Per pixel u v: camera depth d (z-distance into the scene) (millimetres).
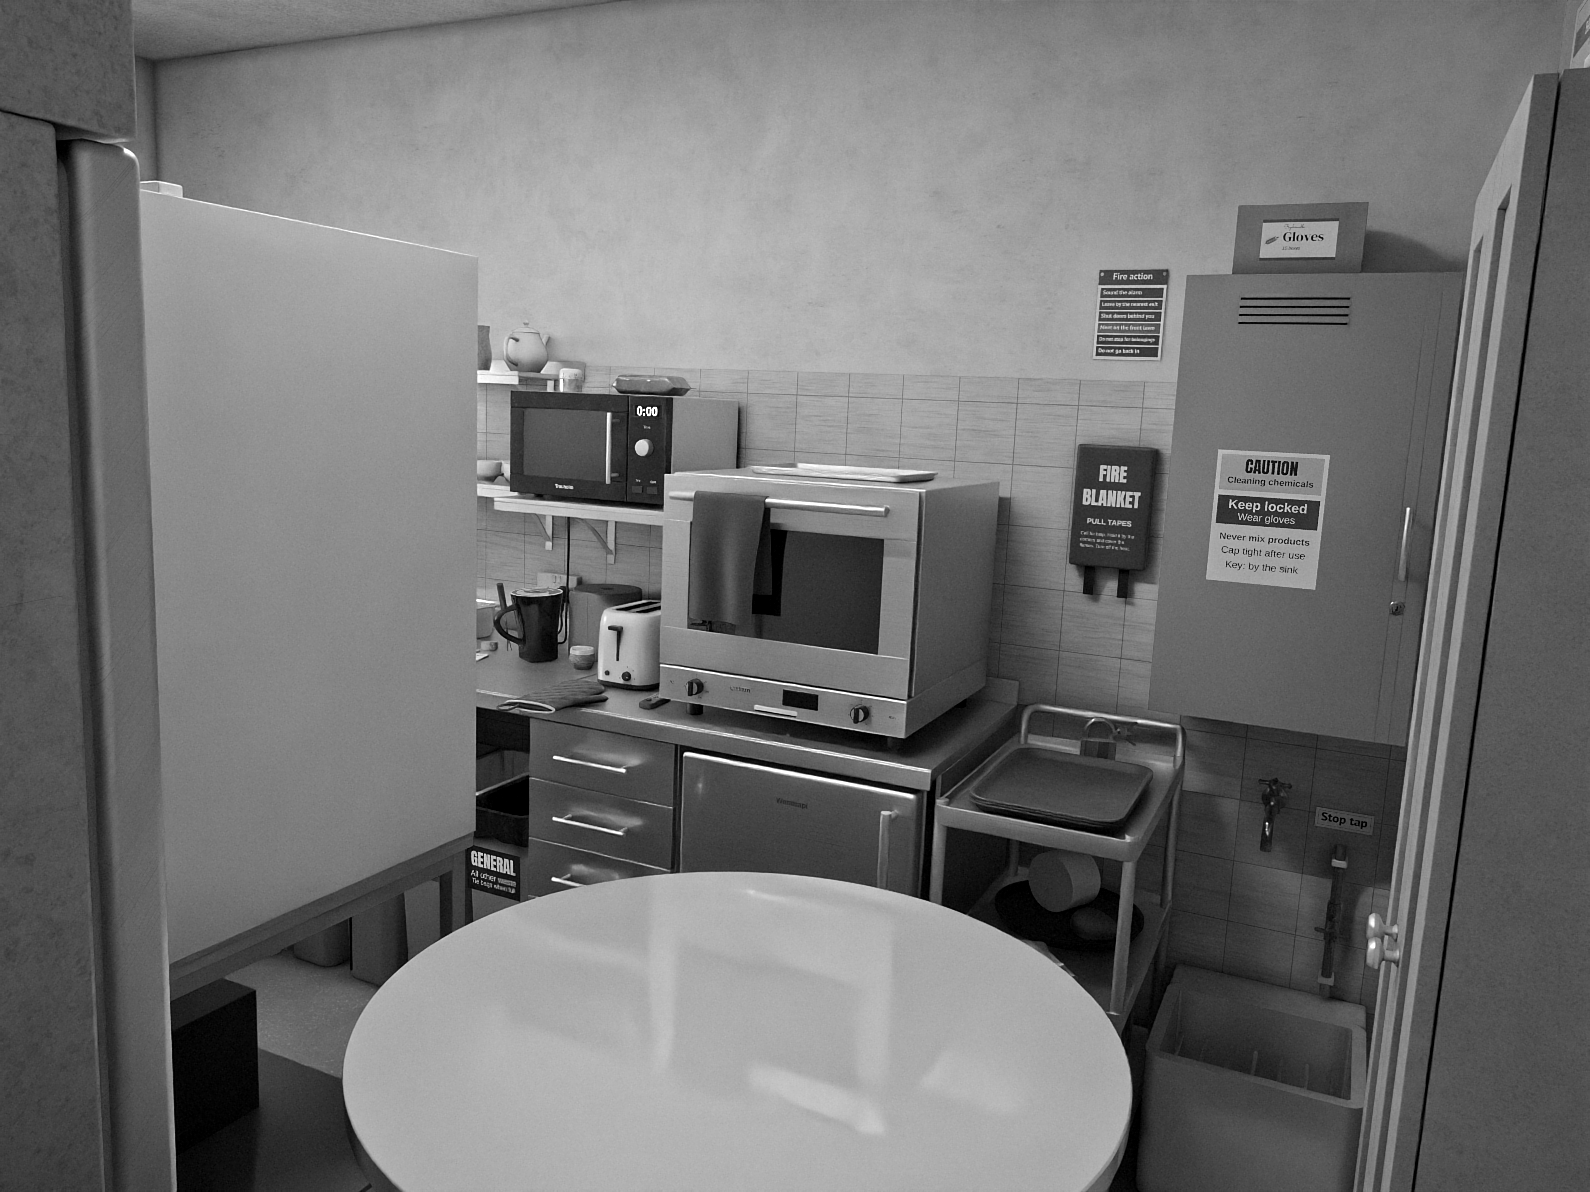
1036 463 2893
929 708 2571
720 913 2024
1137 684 2848
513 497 3110
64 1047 878
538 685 2957
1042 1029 1685
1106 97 2727
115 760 891
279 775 1792
